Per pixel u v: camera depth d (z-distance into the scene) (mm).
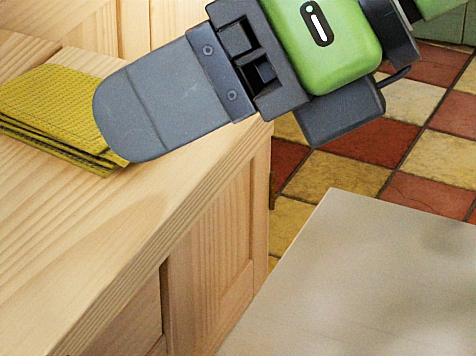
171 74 474
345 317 645
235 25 471
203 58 472
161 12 1186
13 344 554
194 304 780
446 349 630
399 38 490
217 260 799
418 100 2329
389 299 659
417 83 2382
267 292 657
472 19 2460
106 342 678
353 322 642
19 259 605
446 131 2247
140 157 483
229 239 1548
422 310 654
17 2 942
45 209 640
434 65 2444
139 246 621
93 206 645
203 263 777
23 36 792
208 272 789
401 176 2117
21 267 600
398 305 656
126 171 674
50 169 670
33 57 770
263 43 471
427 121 2276
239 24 471
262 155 1564
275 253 1920
